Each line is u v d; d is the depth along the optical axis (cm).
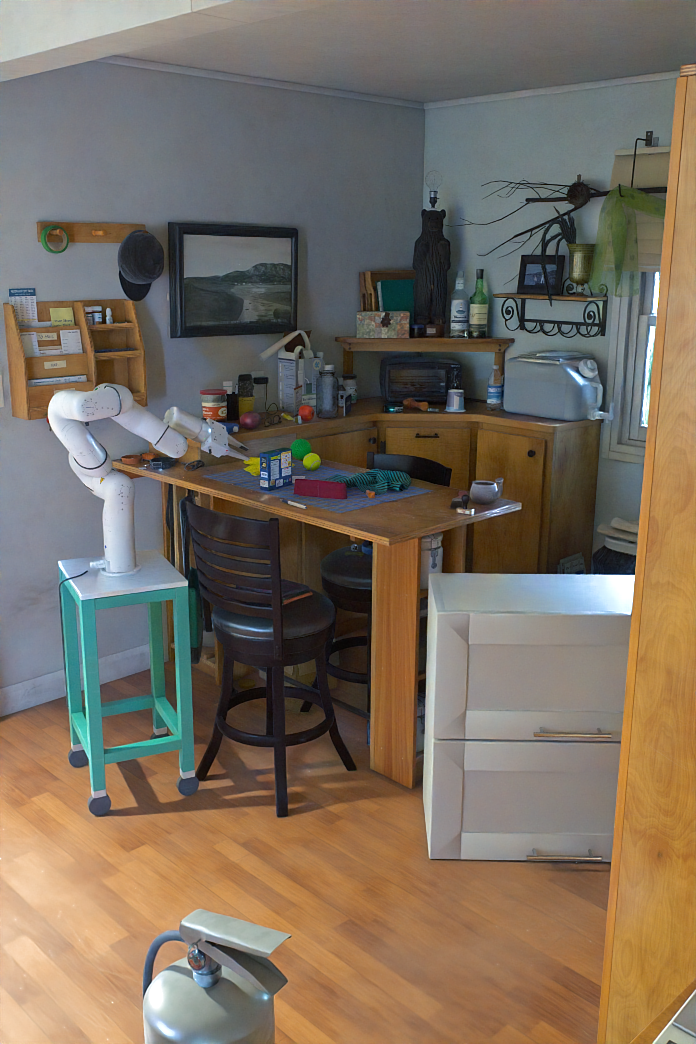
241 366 432.3
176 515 411.0
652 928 192.5
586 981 246.3
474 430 445.4
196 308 405.0
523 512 432.8
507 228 458.1
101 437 391.5
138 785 334.3
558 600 285.0
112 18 236.7
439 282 467.2
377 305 475.3
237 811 319.3
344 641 396.2
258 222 424.3
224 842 302.6
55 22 254.3
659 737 184.0
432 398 467.7
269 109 417.4
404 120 471.7
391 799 326.7
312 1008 237.0
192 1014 150.6
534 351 459.2
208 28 232.2
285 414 426.0
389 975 247.8
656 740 184.6
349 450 434.4
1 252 350.4
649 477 176.2
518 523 435.8
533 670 279.3
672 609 177.5
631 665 185.6
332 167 446.7
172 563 396.9
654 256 402.1
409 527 303.3
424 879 285.5
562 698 281.3
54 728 373.6
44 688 393.3
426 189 487.7
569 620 274.7
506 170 453.1
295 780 338.0
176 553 418.0
